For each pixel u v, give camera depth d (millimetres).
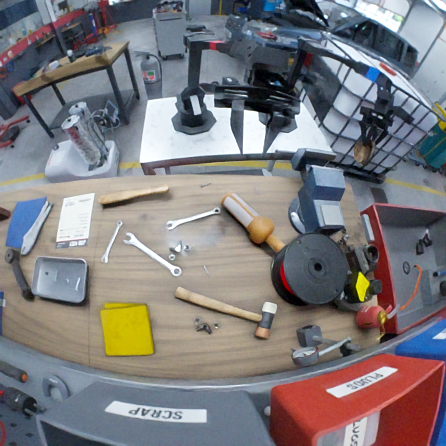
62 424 54
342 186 516
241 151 310
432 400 61
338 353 486
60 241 573
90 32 3810
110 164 1571
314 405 92
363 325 493
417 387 84
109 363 449
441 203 1977
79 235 586
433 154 1921
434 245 839
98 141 1472
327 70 1179
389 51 2101
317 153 551
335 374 134
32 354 204
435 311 511
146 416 88
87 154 1335
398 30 3207
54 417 57
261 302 545
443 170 2167
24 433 90
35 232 560
